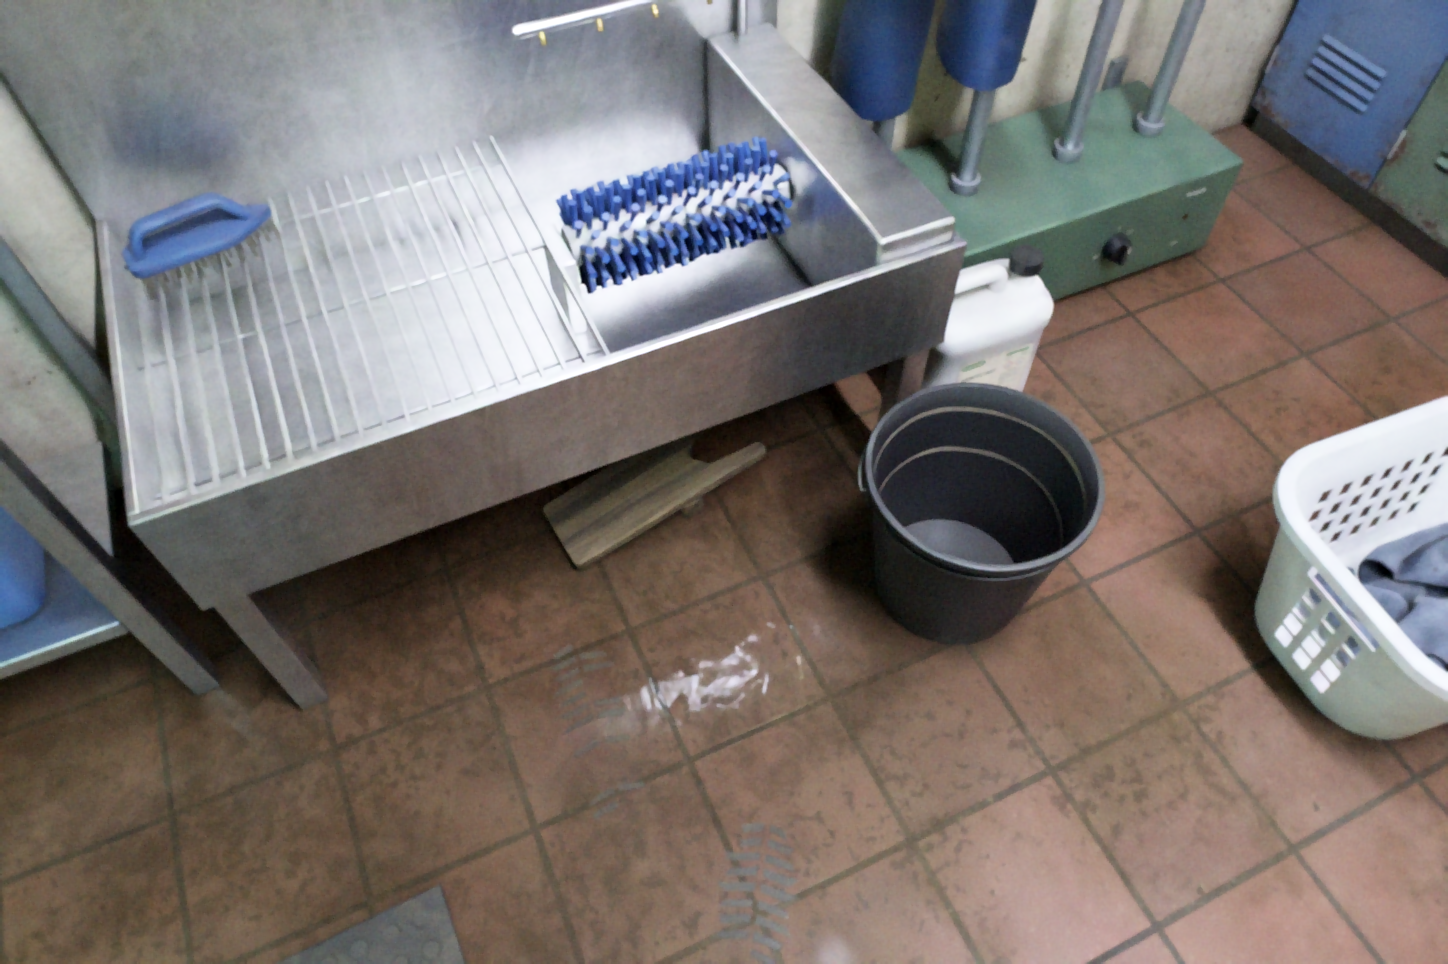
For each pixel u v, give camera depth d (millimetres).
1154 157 1620
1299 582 1177
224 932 1109
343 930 1109
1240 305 1692
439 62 1190
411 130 1240
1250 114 2001
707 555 1403
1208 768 1206
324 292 1288
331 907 1124
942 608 1216
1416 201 1700
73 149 1085
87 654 1322
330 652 1319
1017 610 1259
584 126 1341
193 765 1227
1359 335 1646
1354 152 1775
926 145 1647
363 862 1154
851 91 1351
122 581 1085
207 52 1071
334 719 1262
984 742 1231
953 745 1230
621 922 1111
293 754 1234
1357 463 1225
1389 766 1203
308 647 1324
